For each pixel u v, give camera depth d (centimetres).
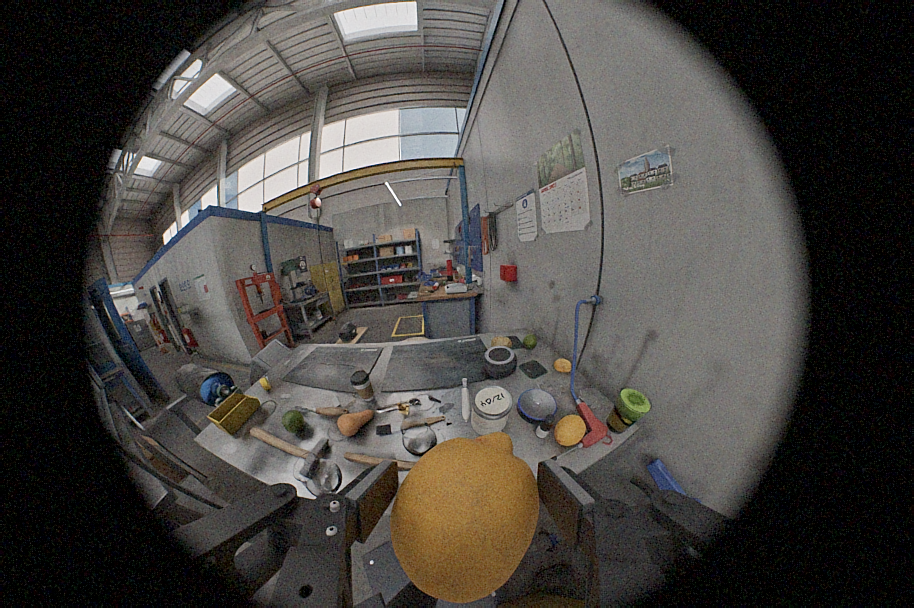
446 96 308.6
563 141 37.1
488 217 137.4
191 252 78.8
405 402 45.3
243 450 15.7
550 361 57.7
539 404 36.9
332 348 75.6
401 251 418.1
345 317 373.6
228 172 244.9
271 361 76.0
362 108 293.3
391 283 440.4
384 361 67.9
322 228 361.9
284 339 223.7
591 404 32.8
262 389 39.0
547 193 57.6
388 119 326.9
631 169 19.8
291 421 26.4
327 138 316.5
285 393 40.8
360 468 23.2
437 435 34.1
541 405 36.3
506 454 5.6
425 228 451.6
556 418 32.9
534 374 52.2
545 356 61.5
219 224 91.4
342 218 410.4
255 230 155.7
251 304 156.9
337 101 262.8
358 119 310.1
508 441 6.8
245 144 226.8
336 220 409.2
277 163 304.8
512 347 71.8
